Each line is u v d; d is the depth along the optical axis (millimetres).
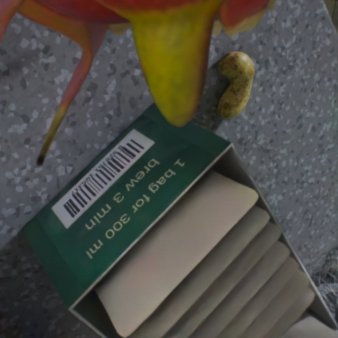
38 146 175
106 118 185
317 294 206
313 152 254
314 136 250
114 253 146
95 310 173
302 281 172
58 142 178
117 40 177
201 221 147
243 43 207
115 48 178
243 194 147
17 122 168
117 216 157
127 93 186
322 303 210
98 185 174
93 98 180
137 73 186
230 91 206
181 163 158
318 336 204
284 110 233
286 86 228
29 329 199
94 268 146
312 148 253
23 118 169
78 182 182
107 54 177
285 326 175
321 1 222
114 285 147
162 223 152
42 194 182
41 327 201
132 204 157
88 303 172
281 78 225
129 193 161
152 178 160
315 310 232
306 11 220
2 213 176
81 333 213
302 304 177
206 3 84
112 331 169
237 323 163
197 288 145
